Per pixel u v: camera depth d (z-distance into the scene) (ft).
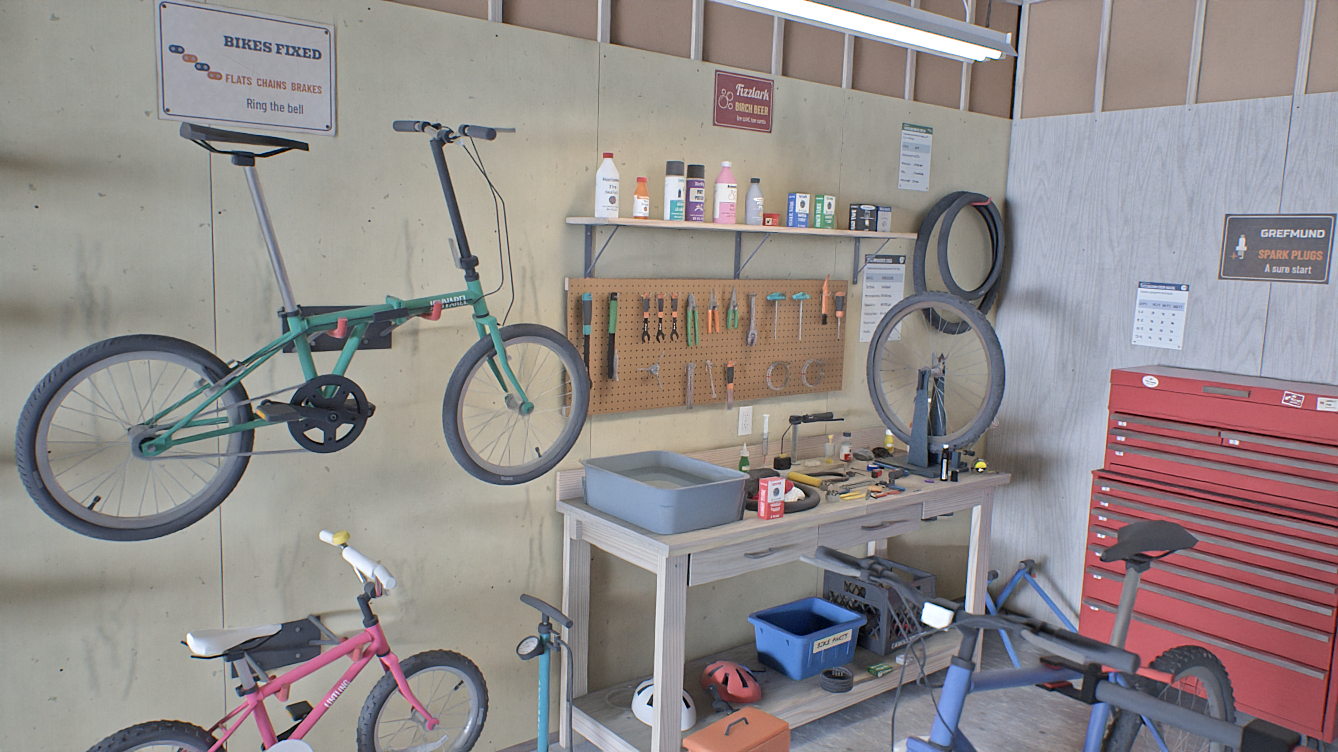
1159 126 13.951
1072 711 12.845
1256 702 11.877
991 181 15.573
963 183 15.122
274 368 8.983
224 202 8.540
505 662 10.967
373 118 9.263
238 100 8.501
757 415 12.961
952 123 14.764
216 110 8.402
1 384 7.697
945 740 5.351
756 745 9.413
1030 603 15.970
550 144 10.490
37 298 7.773
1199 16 13.458
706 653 12.926
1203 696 12.411
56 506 7.111
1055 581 15.604
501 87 10.048
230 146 8.513
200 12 8.232
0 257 7.589
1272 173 12.873
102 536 7.357
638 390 11.554
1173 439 12.525
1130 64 14.275
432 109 9.615
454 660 9.235
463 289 10.067
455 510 10.332
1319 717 11.362
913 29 9.031
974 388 16.004
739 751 9.233
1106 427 14.807
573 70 10.552
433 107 9.619
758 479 11.164
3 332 7.662
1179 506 12.442
